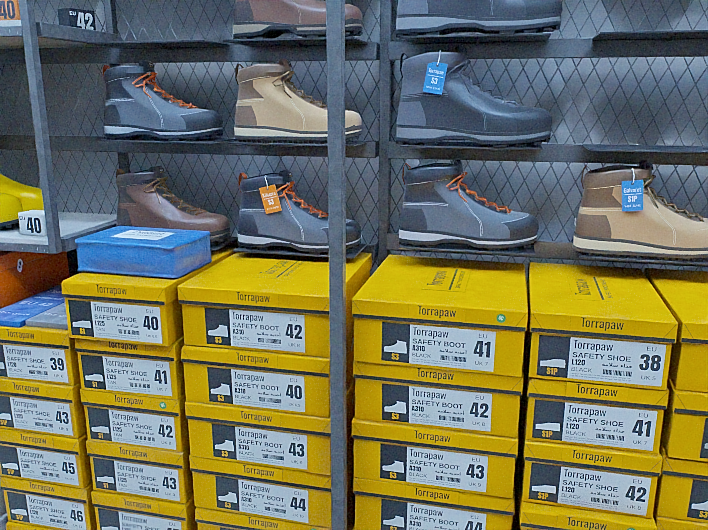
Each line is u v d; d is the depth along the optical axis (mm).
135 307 1259
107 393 1347
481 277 1306
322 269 1361
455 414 1182
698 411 1071
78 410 1397
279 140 1375
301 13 1294
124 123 1452
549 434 1147
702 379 1066
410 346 1163
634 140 1392
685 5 1309
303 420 1247
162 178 1498
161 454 1356
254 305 1216
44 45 1569
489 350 1129
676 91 1351
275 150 1503
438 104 1283
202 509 1366
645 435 1109
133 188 1491
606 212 1257
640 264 1452
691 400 1069
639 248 1257
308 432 1250
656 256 1251
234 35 1365
